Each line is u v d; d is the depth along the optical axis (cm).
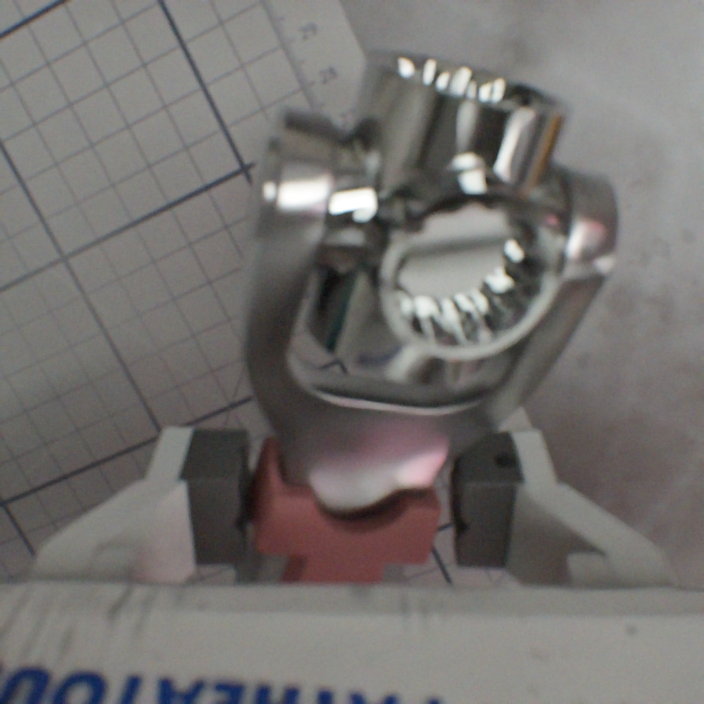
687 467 21.1
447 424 13.7
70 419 22.5
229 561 14.6
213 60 19.5
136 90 19.9
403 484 14.1
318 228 11.0
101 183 20.6
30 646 9.7
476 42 18.9
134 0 19.3
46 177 20.7
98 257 21.1
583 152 19.3
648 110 18.9
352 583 14.5
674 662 9.5
